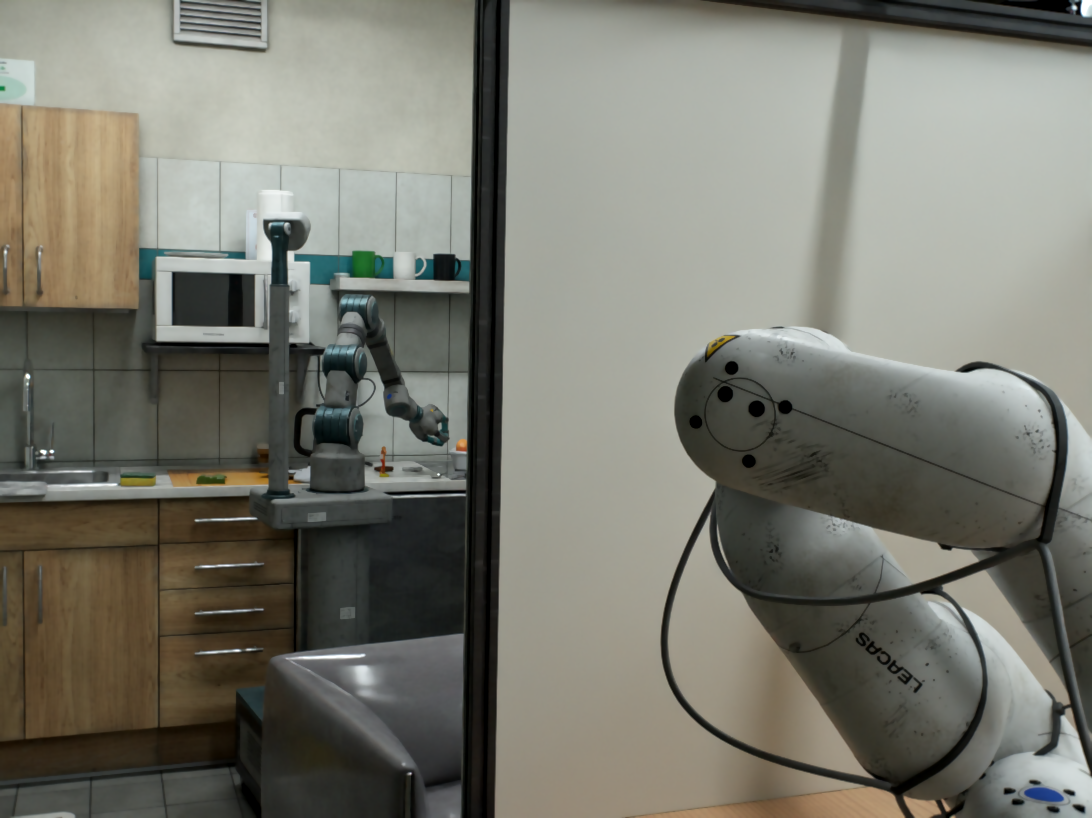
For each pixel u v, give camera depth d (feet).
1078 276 5.390
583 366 4.636
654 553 4.792
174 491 11.964
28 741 12.009
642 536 4.770
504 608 4.599
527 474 4.592
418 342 14.513
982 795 2.345
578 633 4.708
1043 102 5.260
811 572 2.255
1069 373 5.412
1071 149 5.327
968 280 5.196
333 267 14.118
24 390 12.299
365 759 6.454
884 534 5.146
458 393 14.722
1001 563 2.140
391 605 12.772
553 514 4.638
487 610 4.495
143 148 13.353
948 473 1.932
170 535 12.109
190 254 12.669
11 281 12.151
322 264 14.074
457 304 14.639
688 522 4.833
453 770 8.068
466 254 14.631
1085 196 5.371
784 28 4.818
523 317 4.542
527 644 4.641
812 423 2.015
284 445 10.817
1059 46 5.267
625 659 4.783
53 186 12.216
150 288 13.471
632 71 4.617
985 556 2.172
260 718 11.034
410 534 12.785
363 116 14.119
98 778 12.177
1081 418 5.452
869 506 2.002
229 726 12.648
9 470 12.921
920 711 2.194
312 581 11.228
